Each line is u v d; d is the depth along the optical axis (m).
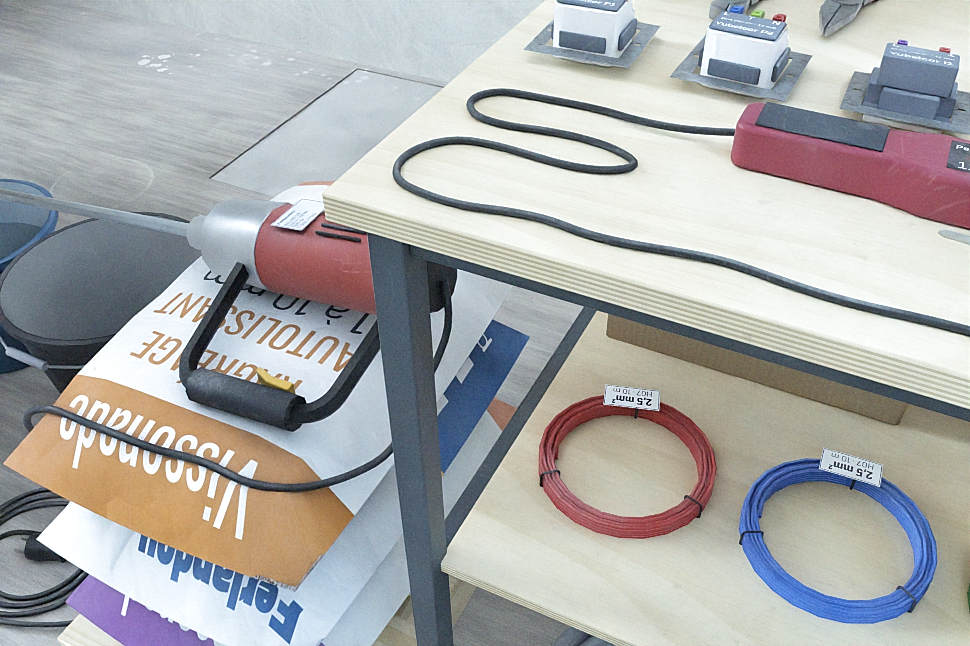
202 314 0.897
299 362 0.842
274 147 2.073
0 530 1.266
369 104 2.223
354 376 0.757
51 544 0.924
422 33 2.242
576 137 0.510
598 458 0.792
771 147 0.470
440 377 0.913
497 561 0.714
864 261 0.424
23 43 2.541
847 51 0.599
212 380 0.778
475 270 0.490
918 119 0.505
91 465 0.803
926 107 0.504
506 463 0.790
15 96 2.289
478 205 0.457
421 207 0.464
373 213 0.467
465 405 1.042
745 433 0.811
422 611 0.751
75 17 2.676
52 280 1.367
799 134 0.462
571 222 0.452
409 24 2.243
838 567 0.703
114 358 0.857
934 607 0.675
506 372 1.109
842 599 0.666
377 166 0.495
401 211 0.461
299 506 0.765
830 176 0.464
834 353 0.389
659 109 0.540
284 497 0.757
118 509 0.793
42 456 0.829
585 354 0.893
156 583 0.867
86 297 1.422
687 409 0.835
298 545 0.761
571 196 0.470
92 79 2.352
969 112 0.517
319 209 0.854
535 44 0.589
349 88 2.291
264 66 2.387
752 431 0.813
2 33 2.600
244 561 0.754
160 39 2.536
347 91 2.278
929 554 0.694
